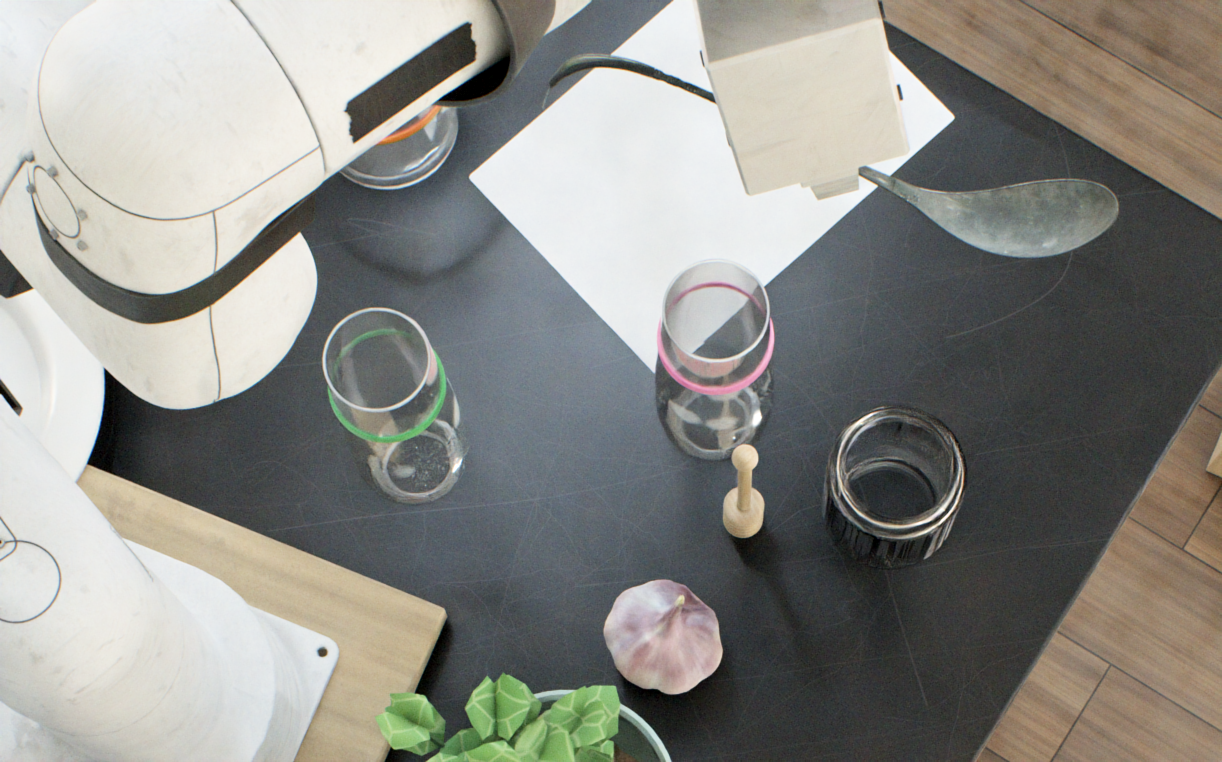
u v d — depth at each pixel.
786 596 1.213
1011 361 1.234
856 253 1.243
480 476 1.224
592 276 1.241
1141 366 1.233
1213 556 2.163
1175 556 2.163
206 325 0.759
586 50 1.262
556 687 1.205
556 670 1.207
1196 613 2.154
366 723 1.185
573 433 1.227
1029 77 2.239
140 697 0.985
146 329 0.744
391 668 1.190
